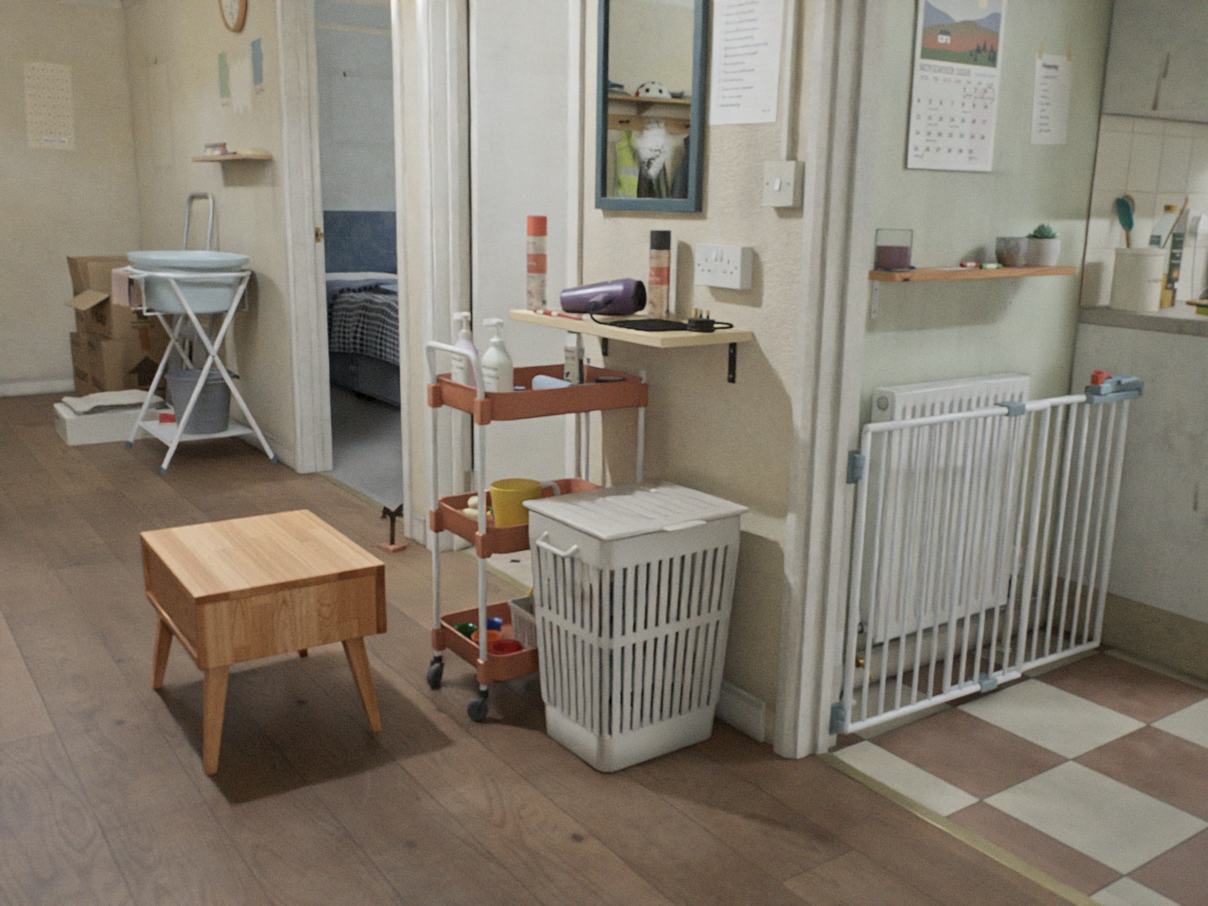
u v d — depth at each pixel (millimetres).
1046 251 2710
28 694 2644
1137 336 2865
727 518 2333
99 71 6355
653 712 2347
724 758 2394
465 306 3619
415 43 3468
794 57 2157
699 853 2045
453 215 3520
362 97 7248
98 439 5276
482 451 2409
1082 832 2133
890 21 2398
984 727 2554
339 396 6590
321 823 2123
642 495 2444
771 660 2424
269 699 2638
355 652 2443
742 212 2338
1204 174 3208
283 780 2276
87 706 2588
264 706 2602
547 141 3629
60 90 6261
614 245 2726
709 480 2528
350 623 2401
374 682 2739
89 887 1917
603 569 2180
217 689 2284
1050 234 2721
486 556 2457
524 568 3596
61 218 6389
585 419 2835
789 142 2192
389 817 2147
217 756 2295
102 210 6503
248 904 1878
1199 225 3145
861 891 1940
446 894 1913
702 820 2154
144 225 6567
